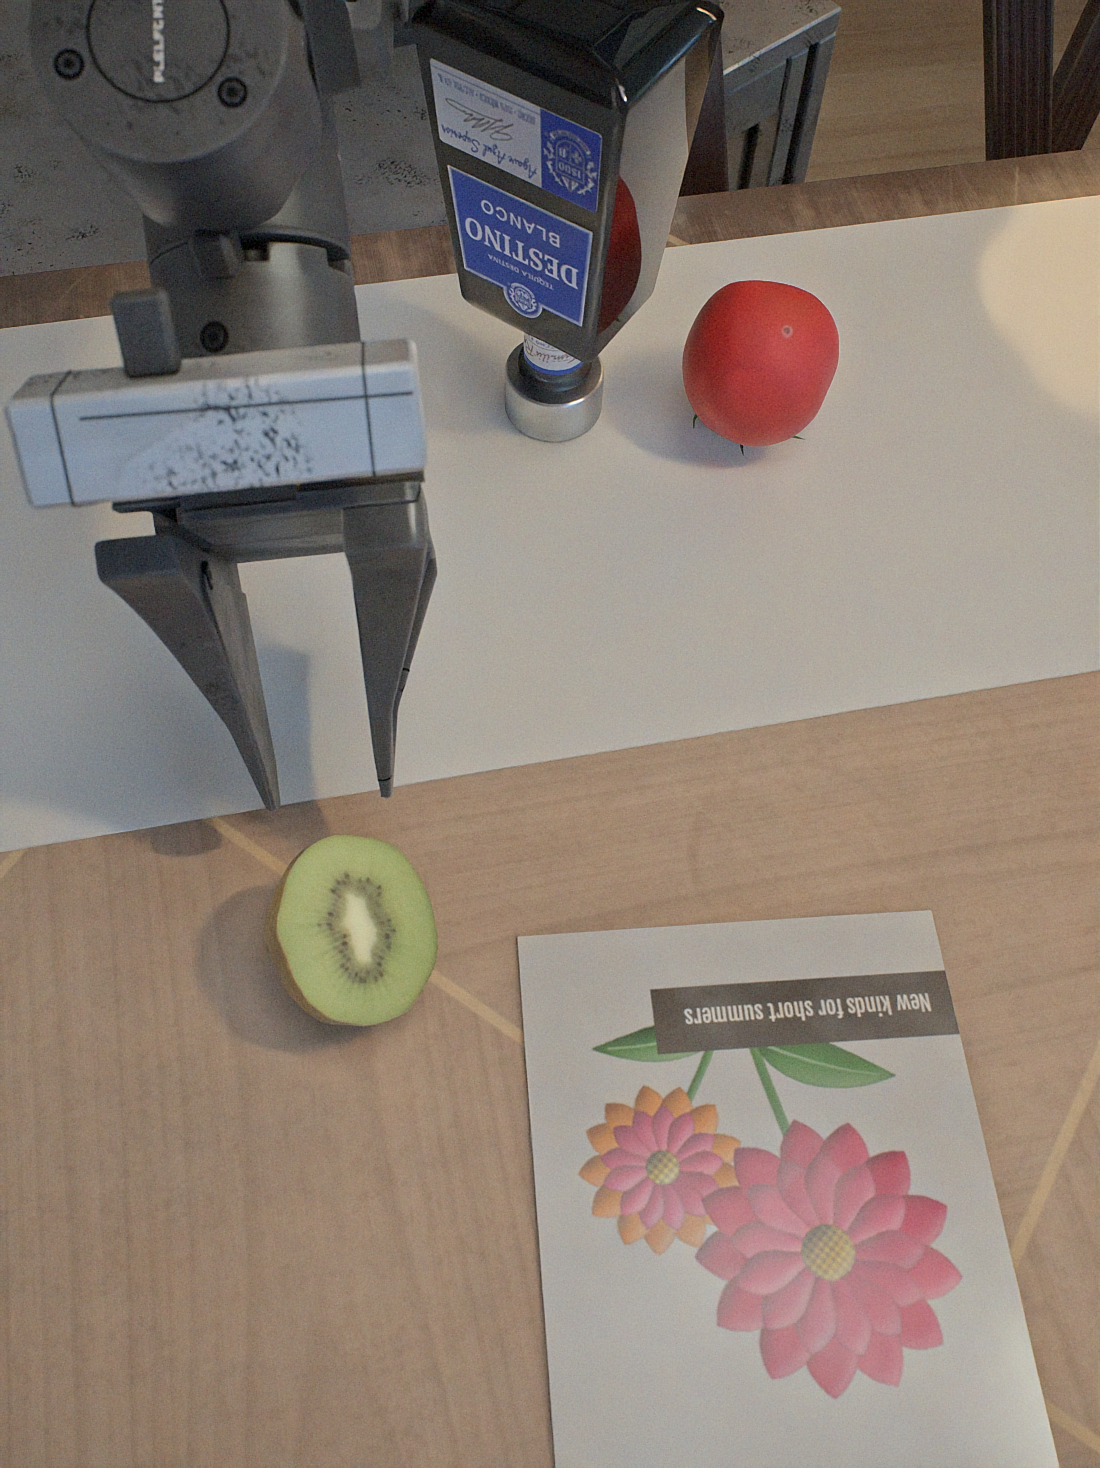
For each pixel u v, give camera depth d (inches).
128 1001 18.27
